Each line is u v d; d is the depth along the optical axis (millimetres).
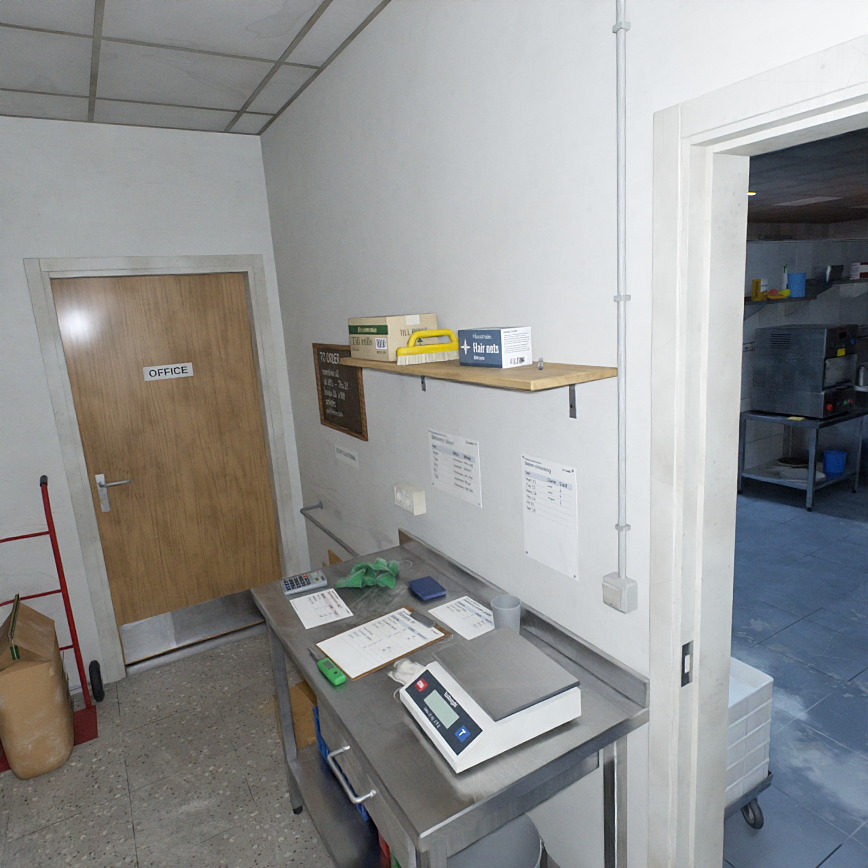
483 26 1489
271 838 2138
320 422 2980
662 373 1183
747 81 953
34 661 2439
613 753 1370
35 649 2428
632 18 1126
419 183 1862
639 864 1493
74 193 2756
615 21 1159
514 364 1434
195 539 3361
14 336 2719
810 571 3808
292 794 2205
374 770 1227
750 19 945
